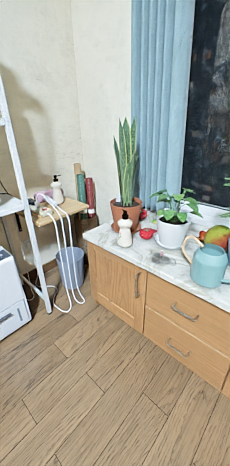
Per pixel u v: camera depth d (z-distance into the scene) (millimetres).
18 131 1264
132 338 1193
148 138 1130
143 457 775
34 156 1380
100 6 1144
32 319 1323
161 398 936
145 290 987
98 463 764
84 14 1226
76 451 793
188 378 1005
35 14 1150
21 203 1025
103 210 1723
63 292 1522
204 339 842
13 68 1150
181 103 969
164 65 931
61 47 1300
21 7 1096
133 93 1077
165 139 1090
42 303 1436
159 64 958
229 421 860
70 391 968
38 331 1247
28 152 1344
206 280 746
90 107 1438
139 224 1186
